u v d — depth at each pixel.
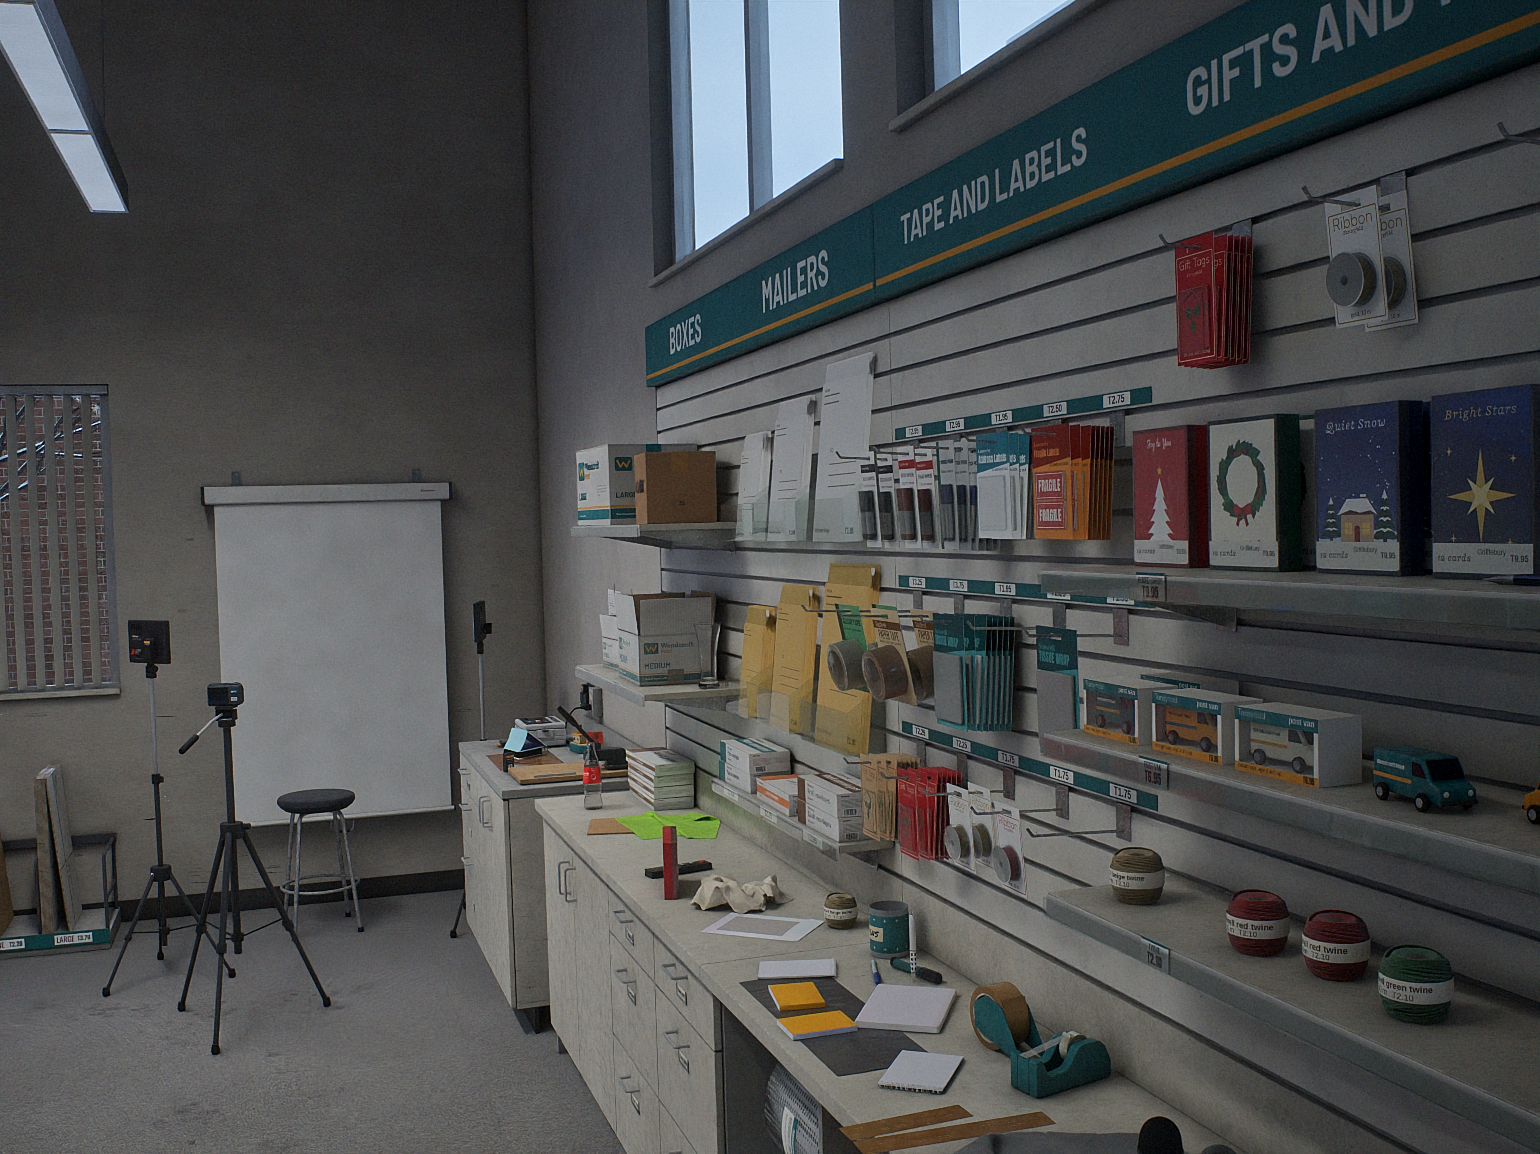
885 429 3.038
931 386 2.820
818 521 3.283
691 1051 3.082
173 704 6.517
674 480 3.999
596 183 5.631
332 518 6.654
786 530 3.481
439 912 6.551
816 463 3.427
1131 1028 2.226
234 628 6.523
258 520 6.545
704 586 4.352
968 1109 2.145
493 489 6.974
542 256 6.765
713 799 4.346
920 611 2.729
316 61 6.644
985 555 2.657
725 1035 2.911
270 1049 4.827
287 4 6.593
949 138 2.745
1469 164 1.530
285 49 6.597
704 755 4.420
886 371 3.036
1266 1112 1.916
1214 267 1.839
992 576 2.611
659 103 4.842
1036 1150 1.973
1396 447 1.530
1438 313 1.584
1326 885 1.793
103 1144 4.064
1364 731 1.721
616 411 5.441
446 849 6.944
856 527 3.071
